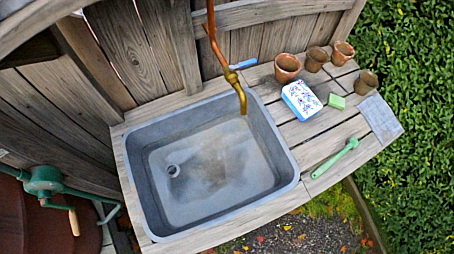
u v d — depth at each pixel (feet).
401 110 2.933
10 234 1.088
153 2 1.609
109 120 2.314
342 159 2.304
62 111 2.137
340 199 4.631
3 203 1.152
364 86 2.523
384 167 3.688
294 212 4.522
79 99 2.120
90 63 1.808
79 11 3.552
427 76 2.420
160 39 2.018
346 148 2.235
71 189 1.785
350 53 2.784
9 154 1.009
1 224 1.016
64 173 1.649
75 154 3.005
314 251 4.103
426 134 2.498
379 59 3.134
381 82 3.547
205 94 2.678
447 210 2.187
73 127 2.451
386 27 2.741
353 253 3.966
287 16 2.135
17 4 0.367
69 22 1.323
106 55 1.909
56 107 2.010
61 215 2.072
